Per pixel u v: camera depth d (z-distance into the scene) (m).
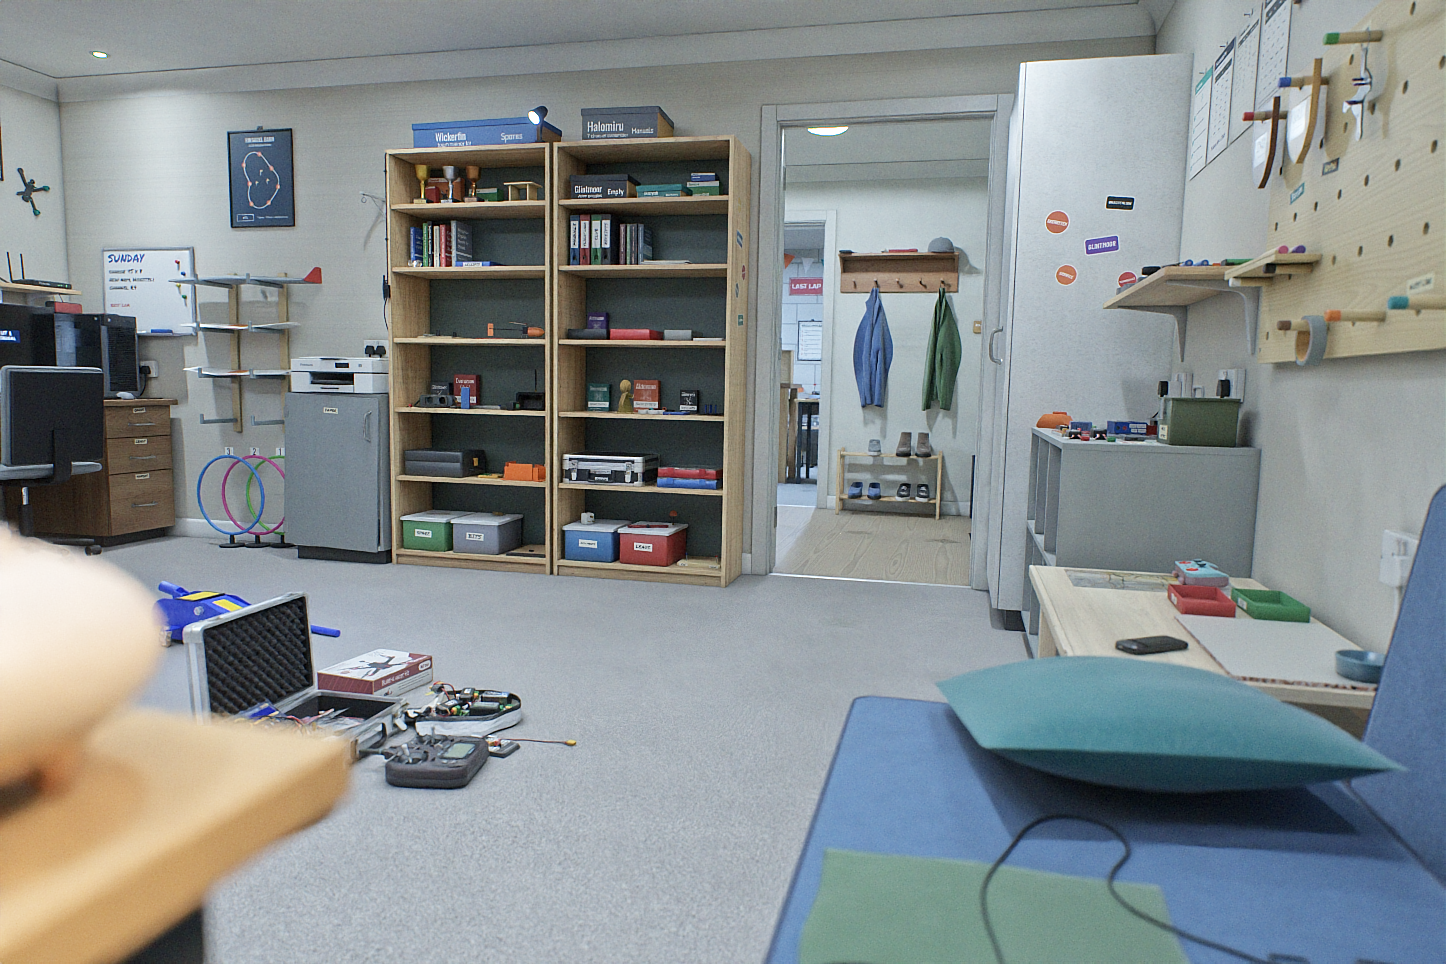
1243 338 2.443
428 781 2.026
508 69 4.446
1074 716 0.965
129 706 2.502
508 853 1.765
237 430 4.989
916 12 3.860
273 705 2.283
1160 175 3.196
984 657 3.122
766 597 3.941
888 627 3.488
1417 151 1.461
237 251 4.900
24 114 4.886
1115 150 3.221
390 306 4.348
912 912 0.810
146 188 4.991
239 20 4.096
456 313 4.635
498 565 4.374
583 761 2.200
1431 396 1.463
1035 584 2.141
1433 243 1.398
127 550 4.697
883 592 4.083
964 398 6.549
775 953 0.758
